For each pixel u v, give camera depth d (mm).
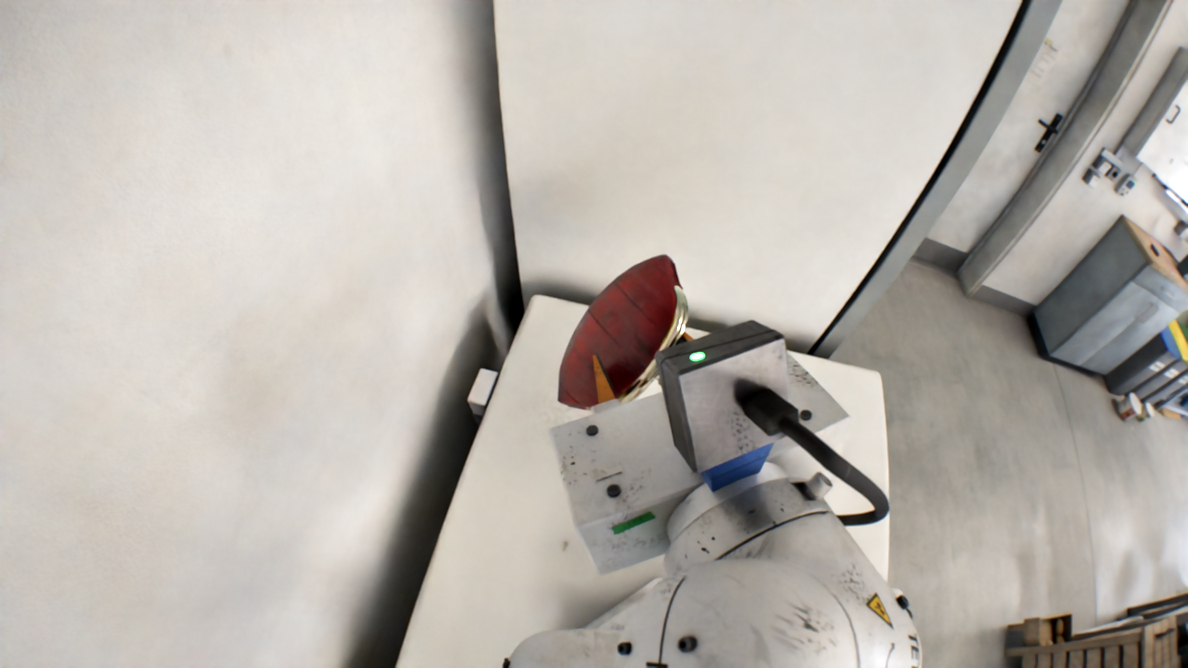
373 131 349
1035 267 1629
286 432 313
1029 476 1330
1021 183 1493
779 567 109
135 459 161
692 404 140
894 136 391
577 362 325
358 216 364
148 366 172
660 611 101
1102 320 1324
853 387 627
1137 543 1008
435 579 445
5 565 60
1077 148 1105
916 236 480
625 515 173
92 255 126
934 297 1926
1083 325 1409
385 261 428
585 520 173
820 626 86
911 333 1777
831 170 452
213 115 183
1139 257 1045
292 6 207
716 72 401
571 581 458
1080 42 874
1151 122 748
